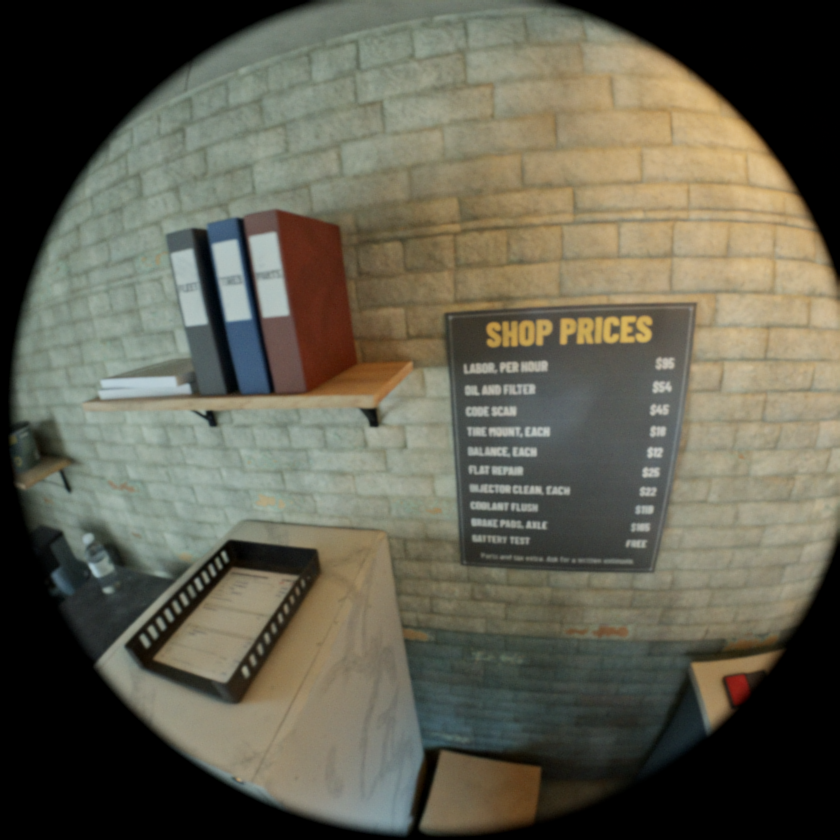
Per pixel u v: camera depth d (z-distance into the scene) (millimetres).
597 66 566
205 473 1057
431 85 631
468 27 582
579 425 792
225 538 993
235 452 1005
